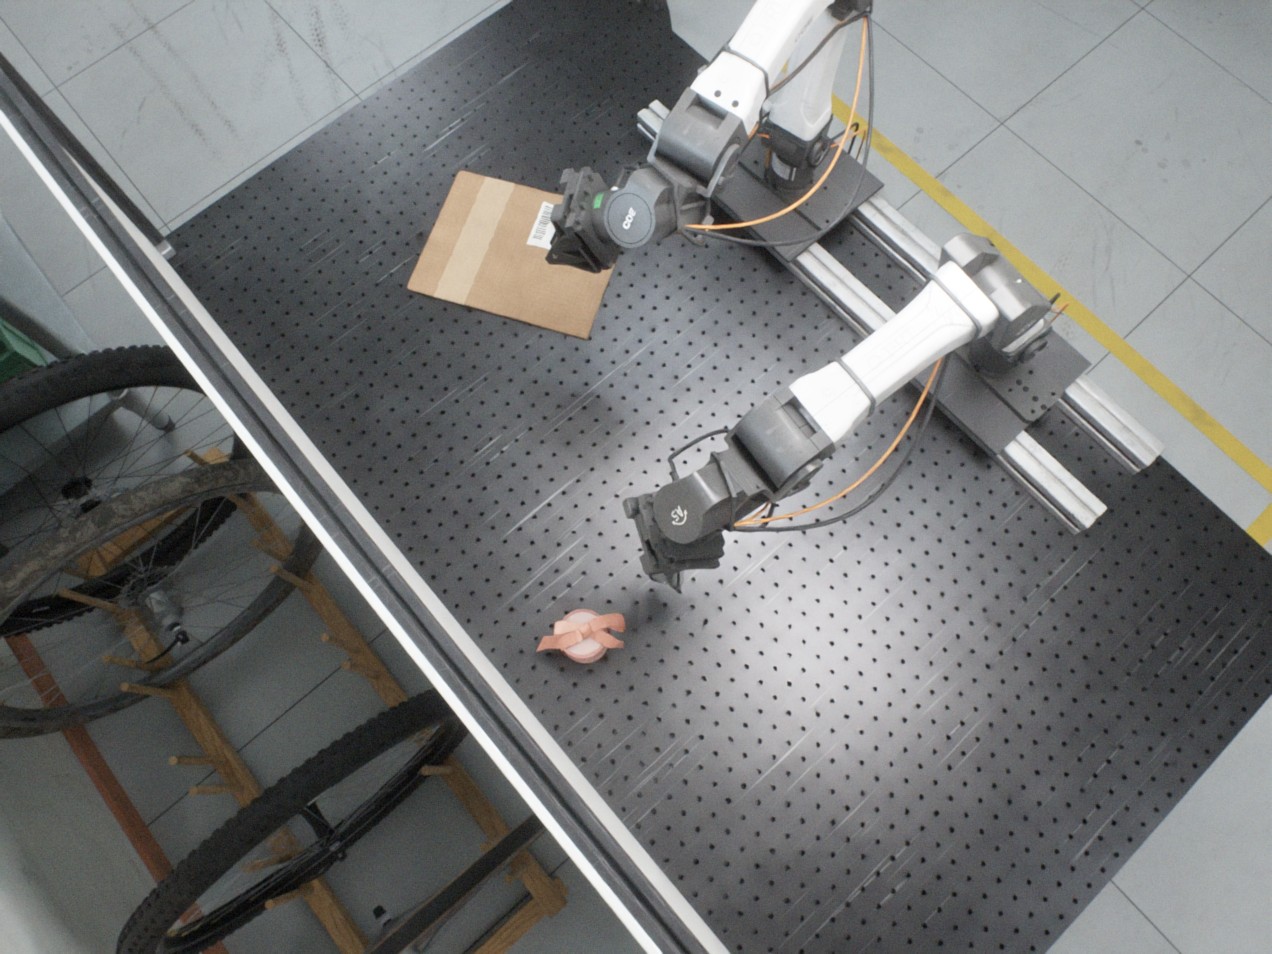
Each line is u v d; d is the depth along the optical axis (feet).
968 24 7.864
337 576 6.368
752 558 3.765
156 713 6.082
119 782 5.940
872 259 4.215
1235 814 5.727
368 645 6.052
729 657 3.635
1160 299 6.946
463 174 4.400
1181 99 7.565
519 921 5.536
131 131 7.677
